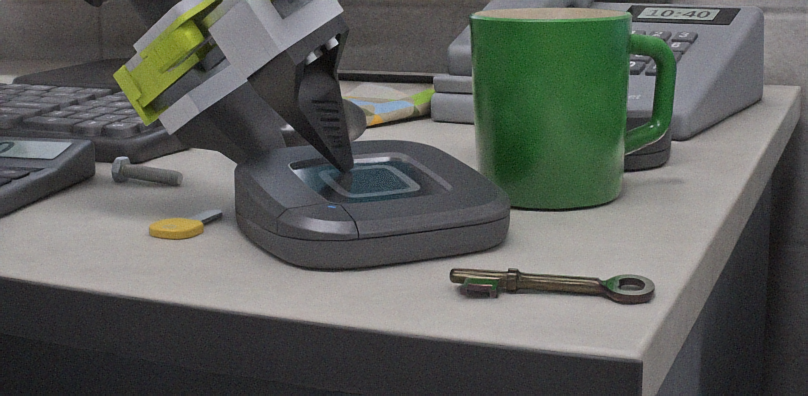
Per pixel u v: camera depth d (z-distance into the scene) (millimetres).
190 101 585
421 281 479
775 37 1030
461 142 785
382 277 485
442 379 417
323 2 538
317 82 550
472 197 527
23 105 825
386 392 427
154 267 503
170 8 551
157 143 744
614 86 589
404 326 425
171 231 548
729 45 857
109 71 1105
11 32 1369
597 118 585
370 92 959
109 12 1310
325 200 517
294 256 498
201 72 591
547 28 575
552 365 400
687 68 830
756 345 955
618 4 975
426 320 430
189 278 487
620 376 391
